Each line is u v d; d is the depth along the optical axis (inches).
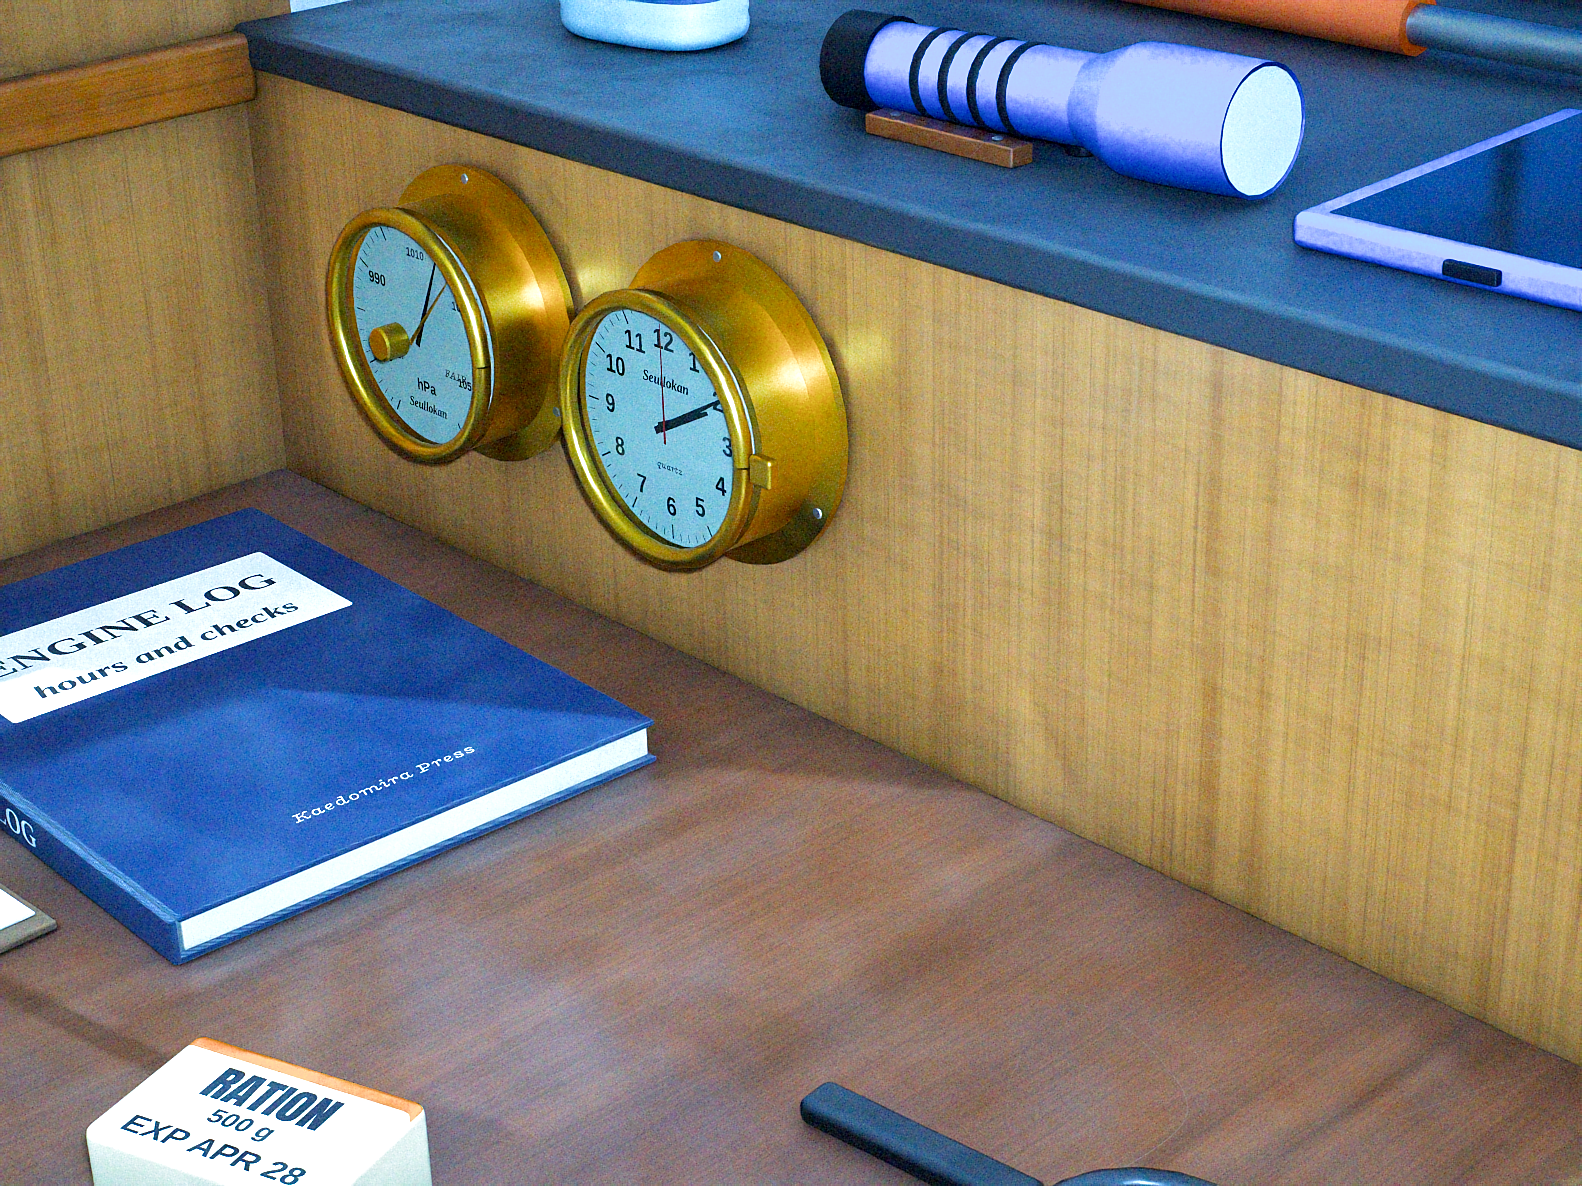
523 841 38.74
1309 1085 32.85
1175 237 35.63
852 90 41.07
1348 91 42.30
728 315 39.51
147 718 41.00
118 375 49.27
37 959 36.18
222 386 50.92
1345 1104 32.47
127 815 38.26
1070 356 36.03
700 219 40.85
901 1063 33.48
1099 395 35.86
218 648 43.18
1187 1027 34.04
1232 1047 33.62
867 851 38.24
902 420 38.90
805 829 38.85
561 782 39.81
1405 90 42.27
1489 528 31.85
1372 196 35.39
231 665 42.60
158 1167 29.98
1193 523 35.33
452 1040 34.19
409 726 40.54
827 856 38.14
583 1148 32.06
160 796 38.75
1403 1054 33.39
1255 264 34.50
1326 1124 32.12
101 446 49.46
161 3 47.64
